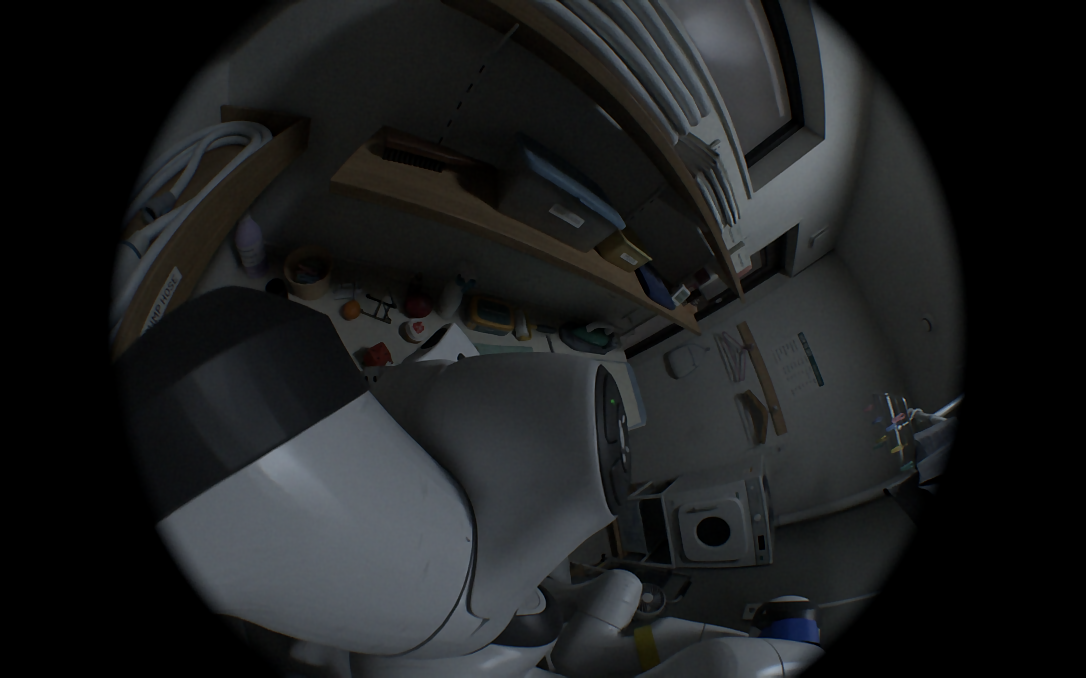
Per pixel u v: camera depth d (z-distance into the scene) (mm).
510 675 62
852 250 657
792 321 1151
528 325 913
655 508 1633
